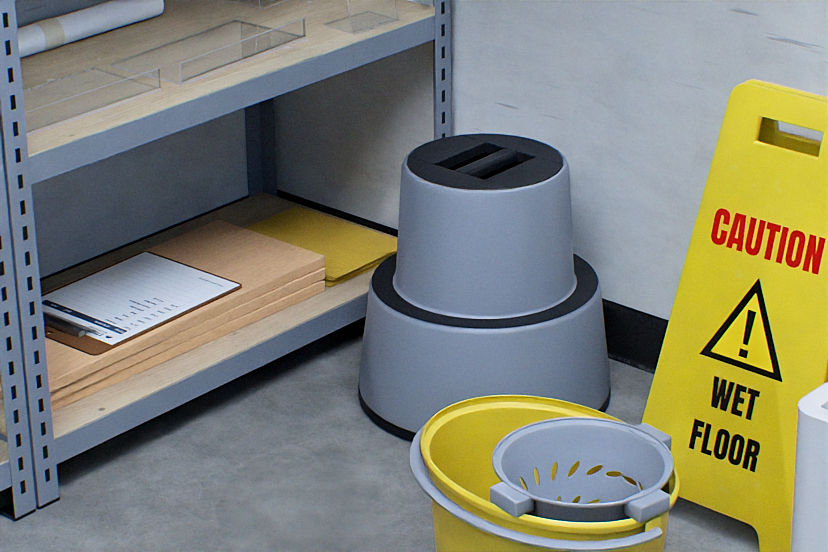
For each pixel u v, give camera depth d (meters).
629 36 3.303
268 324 3.434
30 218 2.938
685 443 3.022
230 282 3.436
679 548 2.987
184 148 3.787
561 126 3.454
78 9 3.516
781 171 2.897
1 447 3.067
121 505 3.111
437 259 3.204
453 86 3.586
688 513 3.074
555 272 3.239
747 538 3.009
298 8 3.522
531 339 3.193
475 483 2.858
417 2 3.580
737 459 2.968
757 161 2.920
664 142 3.323
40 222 3.577
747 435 2.956
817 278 2.872
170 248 3.576
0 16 2.806
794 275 2.894
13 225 2.918
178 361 3.315
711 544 2.995
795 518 2.740
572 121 3.435
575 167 3.462
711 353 2.985
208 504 3.111
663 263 3.402
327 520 3.066
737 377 2.961
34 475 3.080
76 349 3.227
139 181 3.725
